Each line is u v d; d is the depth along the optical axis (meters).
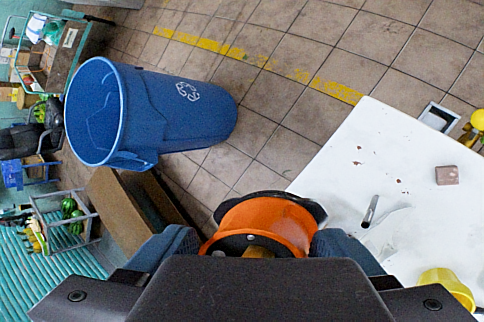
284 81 1.290
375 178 0.361
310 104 1.233
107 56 2.266
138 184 1.892
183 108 1.100
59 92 1.860
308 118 1.251
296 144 1.310
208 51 1.539
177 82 1.131
